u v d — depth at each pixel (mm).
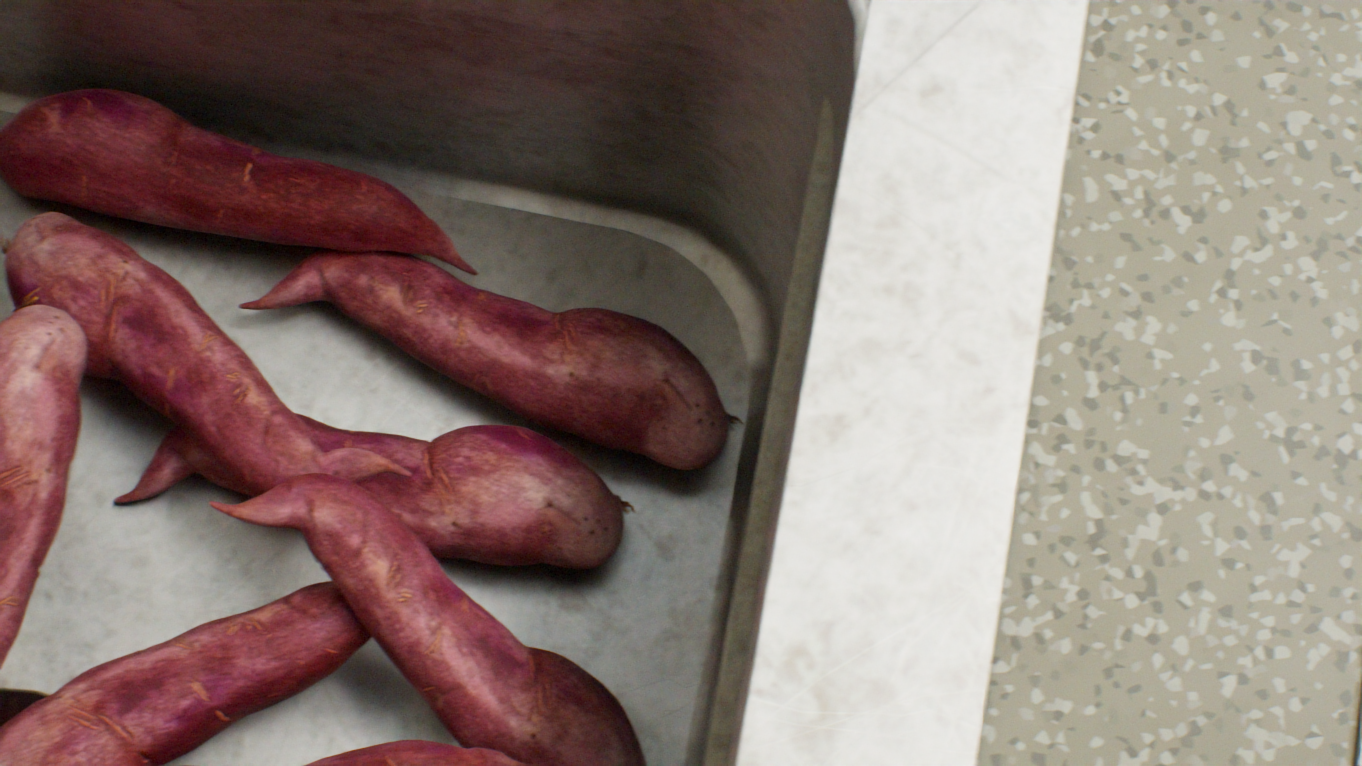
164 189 684
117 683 639
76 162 681
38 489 638
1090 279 522
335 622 639
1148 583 503
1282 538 507
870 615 498
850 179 525
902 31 535
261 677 638
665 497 688
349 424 692
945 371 513
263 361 697
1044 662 498
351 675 672
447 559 681
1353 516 508
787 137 622
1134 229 525
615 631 677
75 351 651
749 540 546
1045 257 521
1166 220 526
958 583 501
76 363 651
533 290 704
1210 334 519
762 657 496
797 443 508
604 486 669
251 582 679
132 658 644
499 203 711
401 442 668
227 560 680
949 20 536
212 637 642
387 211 675
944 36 535
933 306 517
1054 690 497
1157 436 512
